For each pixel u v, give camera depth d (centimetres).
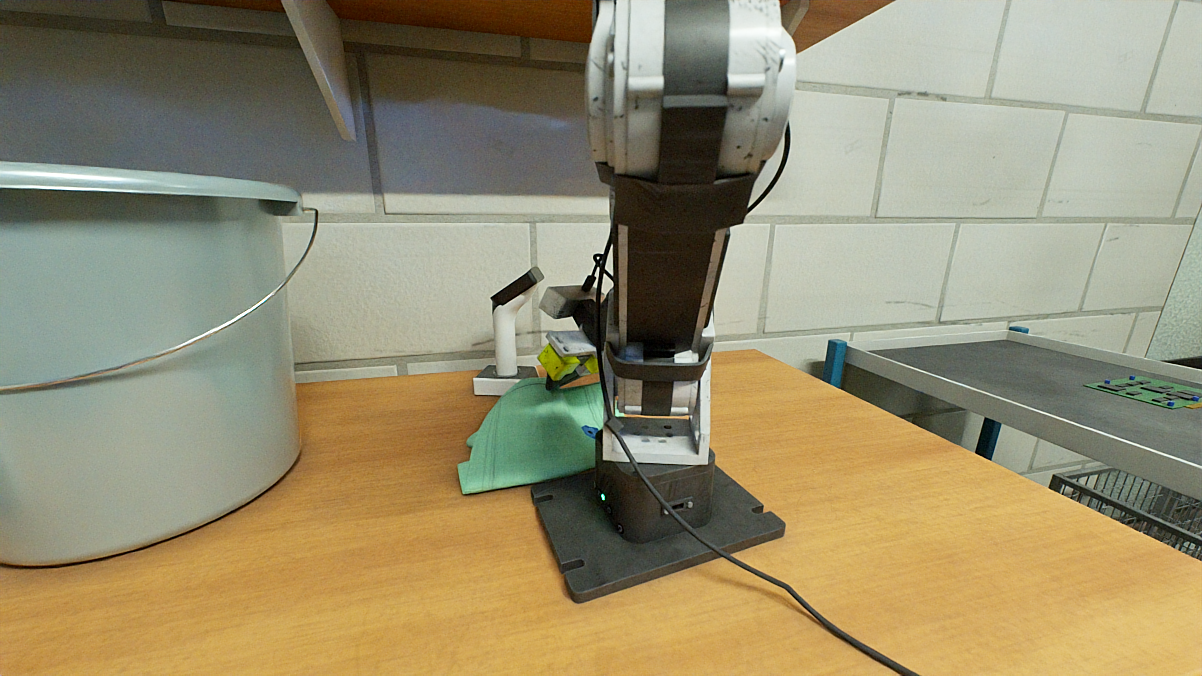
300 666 23.9
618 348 30.3
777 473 42.4
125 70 53.3
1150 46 89.8
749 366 73.9
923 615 27.1
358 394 61.6
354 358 68.6
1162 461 43.9
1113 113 92.3
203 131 56.6
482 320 71.9
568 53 64.4
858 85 76.7
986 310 98.6
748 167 16.6
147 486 30.9
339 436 49.6
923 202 86.5
